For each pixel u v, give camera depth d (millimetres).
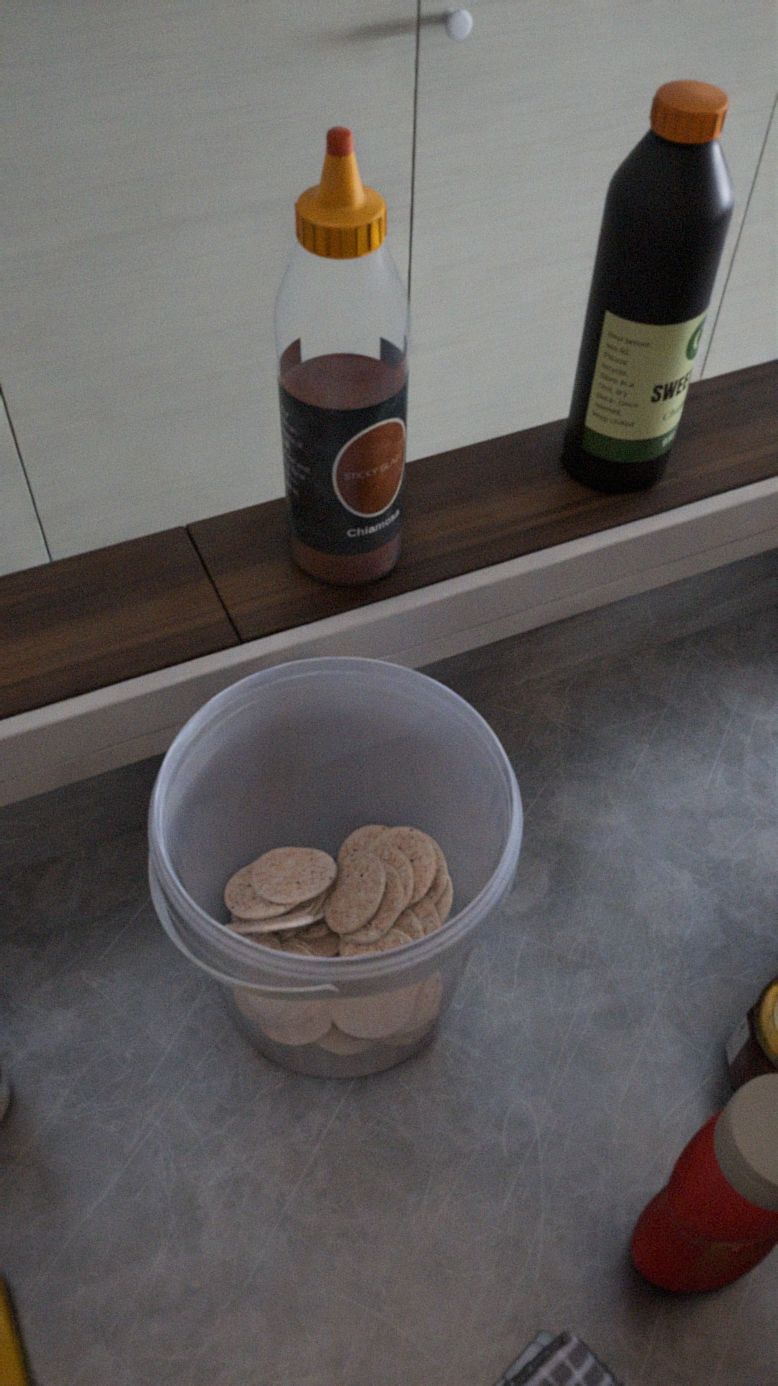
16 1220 646
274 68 1404
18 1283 626
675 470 817
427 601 733
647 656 919
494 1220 652
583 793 835
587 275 1852
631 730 872
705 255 664
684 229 646
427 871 720
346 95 1466
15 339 1518
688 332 704
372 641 738
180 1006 727
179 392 1687
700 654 922
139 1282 627
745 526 822
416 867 725
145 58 1333
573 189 1718
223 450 1799
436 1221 650
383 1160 671
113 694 680
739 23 1631
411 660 770
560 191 1711
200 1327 615
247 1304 622
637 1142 680
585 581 789
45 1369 601
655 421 752
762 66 1701
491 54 1508
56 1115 683
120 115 1368
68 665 692
